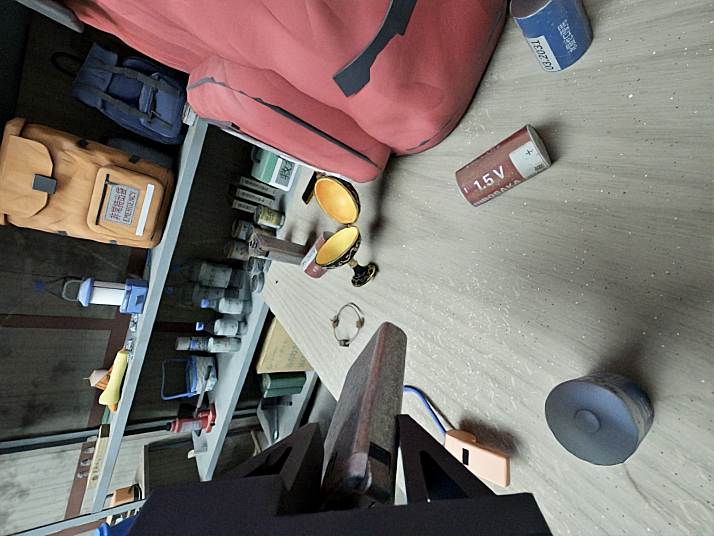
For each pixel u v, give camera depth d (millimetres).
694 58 171
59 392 1363
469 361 239
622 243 181
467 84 251
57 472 1473
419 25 206
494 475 190
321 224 450
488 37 244
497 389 219
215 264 1416
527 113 240
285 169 1244
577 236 199
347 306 361
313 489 98
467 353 241
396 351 146
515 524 58
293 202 538
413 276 298
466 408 234
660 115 178
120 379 1126
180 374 1659
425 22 207
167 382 1633
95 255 1269
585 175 202
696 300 154
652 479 154
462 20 222
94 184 887
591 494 171
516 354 214
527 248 221
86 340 1354
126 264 1342
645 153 180
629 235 179
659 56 183
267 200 1390
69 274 1241
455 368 247
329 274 410
